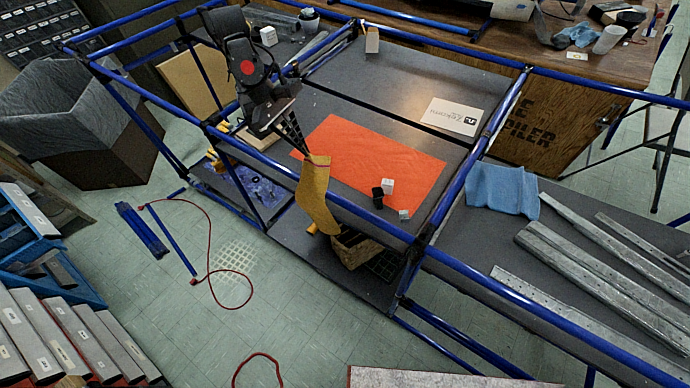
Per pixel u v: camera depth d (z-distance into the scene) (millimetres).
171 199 2052
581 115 1566
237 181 1309
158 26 1494
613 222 845
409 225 862
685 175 2050
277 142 1084
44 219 1318
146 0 2018
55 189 2007
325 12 1545
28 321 969
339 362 1451
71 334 1128
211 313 1609
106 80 1418
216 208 2019
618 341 666
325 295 1647
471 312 1568
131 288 1708
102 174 2022
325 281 1694
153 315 1614
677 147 1603
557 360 1430
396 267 1565
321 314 1588
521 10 1516
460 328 1524
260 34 1579
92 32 1473
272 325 1562
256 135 1083
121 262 1806
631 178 2052
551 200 881
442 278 789
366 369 813
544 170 1916
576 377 1390
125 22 1556
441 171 978
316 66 1406
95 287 1720
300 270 1738
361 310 1593
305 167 726
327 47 1476
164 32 2188
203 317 1598
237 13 506
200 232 1911
